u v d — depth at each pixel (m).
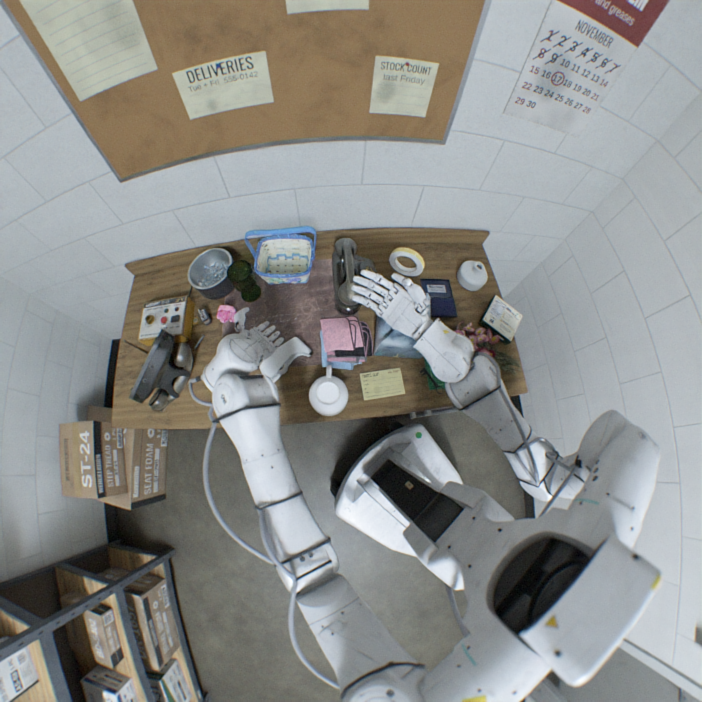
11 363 0.746
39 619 0.345
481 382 0.471
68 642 0.535
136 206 0.653
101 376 1.408
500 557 0.277
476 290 0.906
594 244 0.804
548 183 0.681
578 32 0.224
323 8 0.263
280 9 0.257
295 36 0.312
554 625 0.114
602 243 0.762
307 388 0.803
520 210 0.823
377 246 0.966
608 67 0.266
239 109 0.449
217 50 0.310
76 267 0.818
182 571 1.194
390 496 0.820
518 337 1.440
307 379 0.811
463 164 0.653
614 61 0.246
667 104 0.273
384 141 0.589
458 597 1.167
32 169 0.386
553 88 0.371
